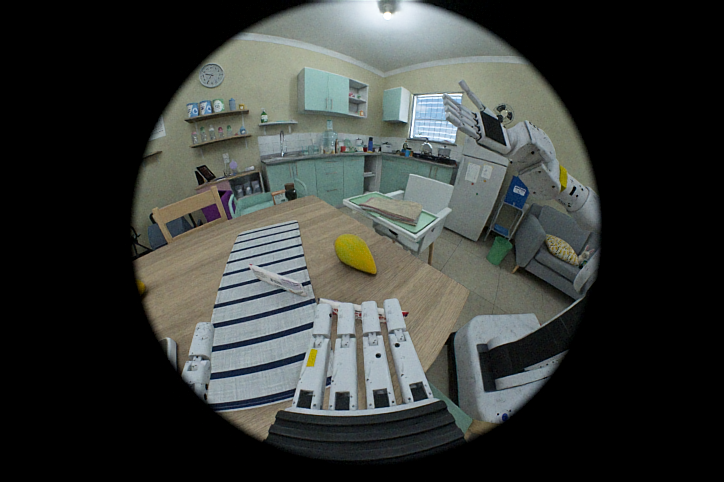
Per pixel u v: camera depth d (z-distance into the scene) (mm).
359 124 2378
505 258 1422
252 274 283
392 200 698
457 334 569
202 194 540
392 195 846
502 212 1670
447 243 1668
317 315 105
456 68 1252
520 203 1271
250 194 1498
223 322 177
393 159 2213
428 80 1627
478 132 203
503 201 1443
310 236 432
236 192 1545
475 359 378
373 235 453
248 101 1130
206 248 335
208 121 931
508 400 209
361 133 2507
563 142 741
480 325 495
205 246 342
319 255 364
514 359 257
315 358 72
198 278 240
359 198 716
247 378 118
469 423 168
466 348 447
